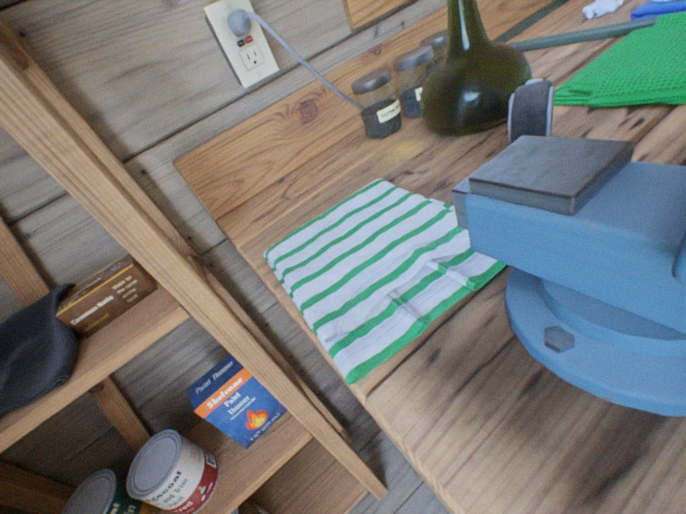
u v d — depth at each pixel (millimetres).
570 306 174
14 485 544
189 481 564
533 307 200
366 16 602
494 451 167
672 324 143
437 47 558
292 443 619
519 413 175
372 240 329
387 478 941
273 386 526
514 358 197
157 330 389
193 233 595
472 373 200
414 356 225
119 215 325
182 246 546
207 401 553
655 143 292
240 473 614
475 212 202
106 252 532
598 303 170
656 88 332
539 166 176
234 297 656
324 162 584
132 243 341
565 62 507
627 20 540
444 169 409
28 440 573
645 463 143
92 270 531
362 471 791
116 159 456
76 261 515
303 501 873
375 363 226
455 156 416
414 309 252
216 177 542
